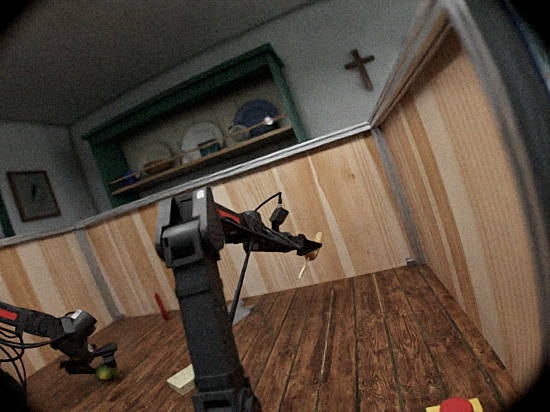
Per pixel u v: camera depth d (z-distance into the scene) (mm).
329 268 1042
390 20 1308
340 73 1418
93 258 1313
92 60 1310
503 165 262
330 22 1386
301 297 978
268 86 1513
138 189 1737
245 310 986
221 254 1145
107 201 1948
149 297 1273
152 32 1262
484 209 343
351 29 1365
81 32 1082
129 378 732
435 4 219
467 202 395
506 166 257
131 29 1187
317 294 962
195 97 1541
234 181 1082
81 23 1028
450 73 299
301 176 1015
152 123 1728
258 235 496
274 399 513
